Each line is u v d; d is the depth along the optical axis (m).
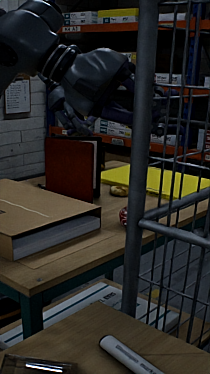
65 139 0.932
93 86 0.561
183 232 0.509
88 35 3.374
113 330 0.424
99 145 0.981
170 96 0.566
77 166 0.939
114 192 1.042
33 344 0.398
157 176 1.189
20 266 0.680
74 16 2.833
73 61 0.572
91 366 0.371
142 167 0.519
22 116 3.146
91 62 0.565
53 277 0.648
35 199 0.861
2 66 0.593
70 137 0.967
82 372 0.363
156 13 0.449
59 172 0.970
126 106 3.277
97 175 1.011
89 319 0.442
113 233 0.820
